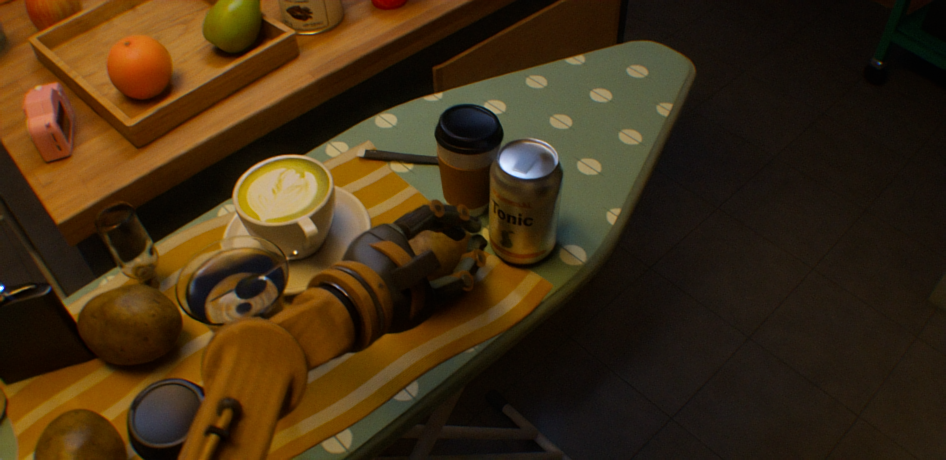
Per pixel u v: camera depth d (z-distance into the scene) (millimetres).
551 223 688
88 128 861
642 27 2578
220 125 849
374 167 832
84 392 653
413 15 985
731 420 1565
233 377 412
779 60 2425
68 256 1973
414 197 797
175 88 893
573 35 1207
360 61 931
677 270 1847
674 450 1528
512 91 914
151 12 1022
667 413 1586
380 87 982
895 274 1802
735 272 1833
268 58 899
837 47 2470
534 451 1545
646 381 1642
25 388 658
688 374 1648
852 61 2414
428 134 867
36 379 664
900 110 2233
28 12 976
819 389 1600
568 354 1700
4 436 625
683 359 1674
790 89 2318
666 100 891
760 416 1567
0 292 592
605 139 847
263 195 697
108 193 784
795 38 2511
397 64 979
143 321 628
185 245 768
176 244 769
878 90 2304
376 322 490
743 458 1505
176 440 500
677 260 1868
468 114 719
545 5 1123
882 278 1796
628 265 1865
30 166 821
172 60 935
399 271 502
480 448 1556
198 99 853
